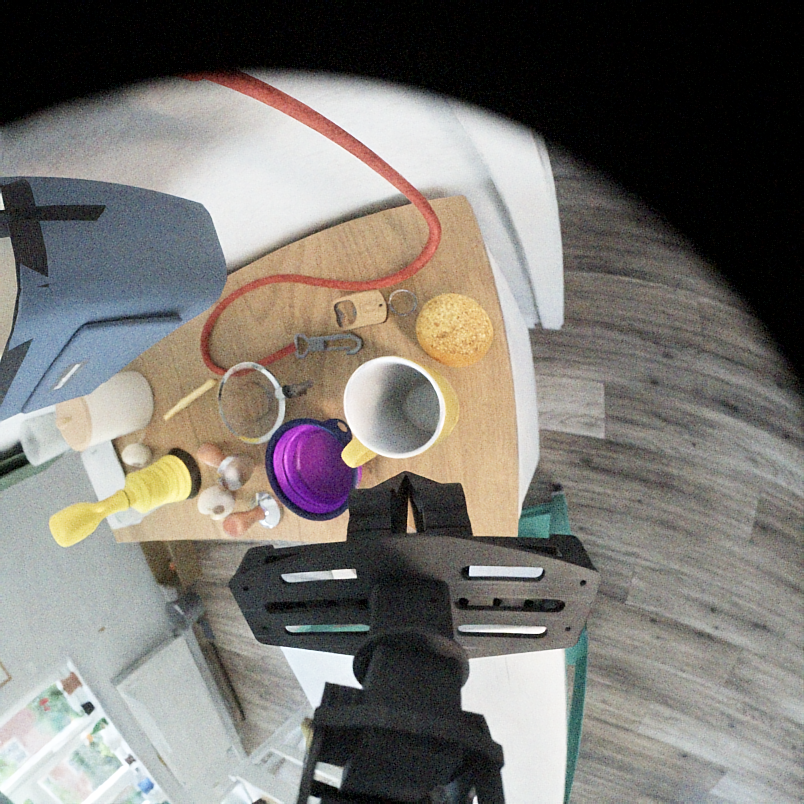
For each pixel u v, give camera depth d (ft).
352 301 0.740
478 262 0.429
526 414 1.274
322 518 1.340
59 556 5.992
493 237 0.472
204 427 1.547
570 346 1.372
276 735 4.761
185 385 1.412
